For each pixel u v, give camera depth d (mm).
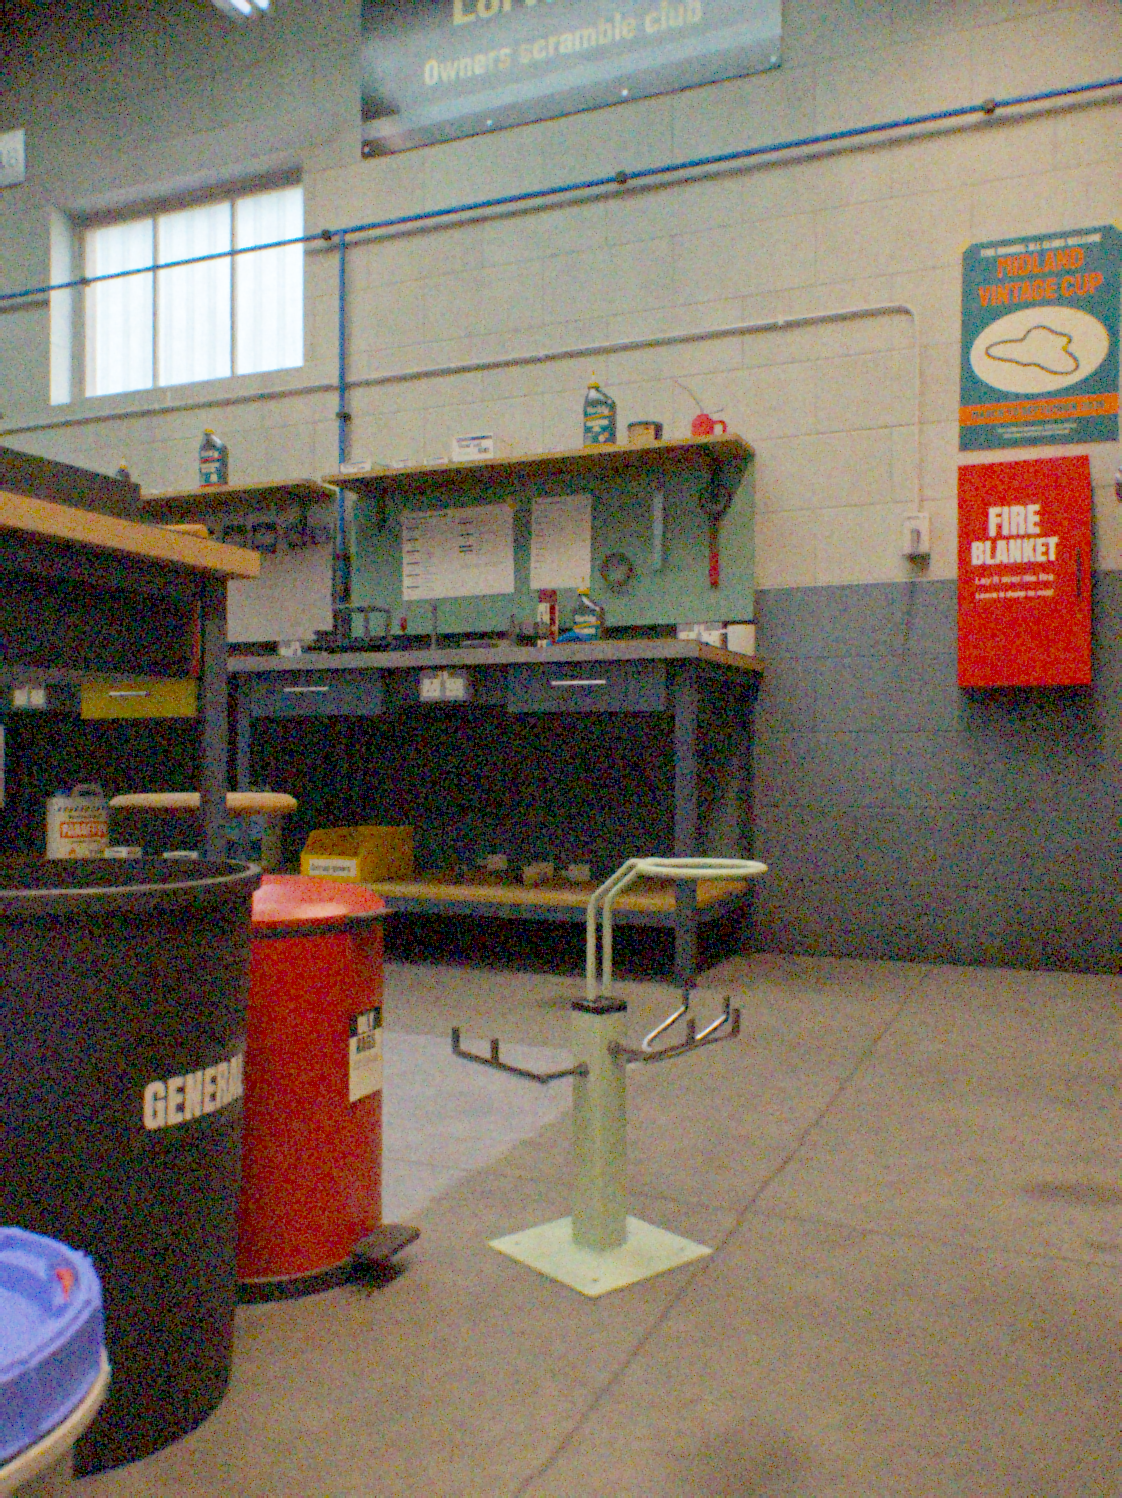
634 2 4022
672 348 3976
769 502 3851
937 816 3652
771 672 3848
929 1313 1375
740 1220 1648
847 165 3759
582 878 3855
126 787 4854
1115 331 3462
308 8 4526
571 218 4115
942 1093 2264
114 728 4878
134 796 2083
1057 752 3523
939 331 3652
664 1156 1910
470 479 4197
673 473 3937
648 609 3969
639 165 4021
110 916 1052
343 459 4417
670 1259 1508
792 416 3823
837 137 3729
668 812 3979
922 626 3670
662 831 3986
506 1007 3028
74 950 1040
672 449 3781
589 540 4046
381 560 4360
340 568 4414
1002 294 3580
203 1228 1133
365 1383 1222
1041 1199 1726
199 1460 1089
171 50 4773
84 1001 1045
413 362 4351
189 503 4602
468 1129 2046
